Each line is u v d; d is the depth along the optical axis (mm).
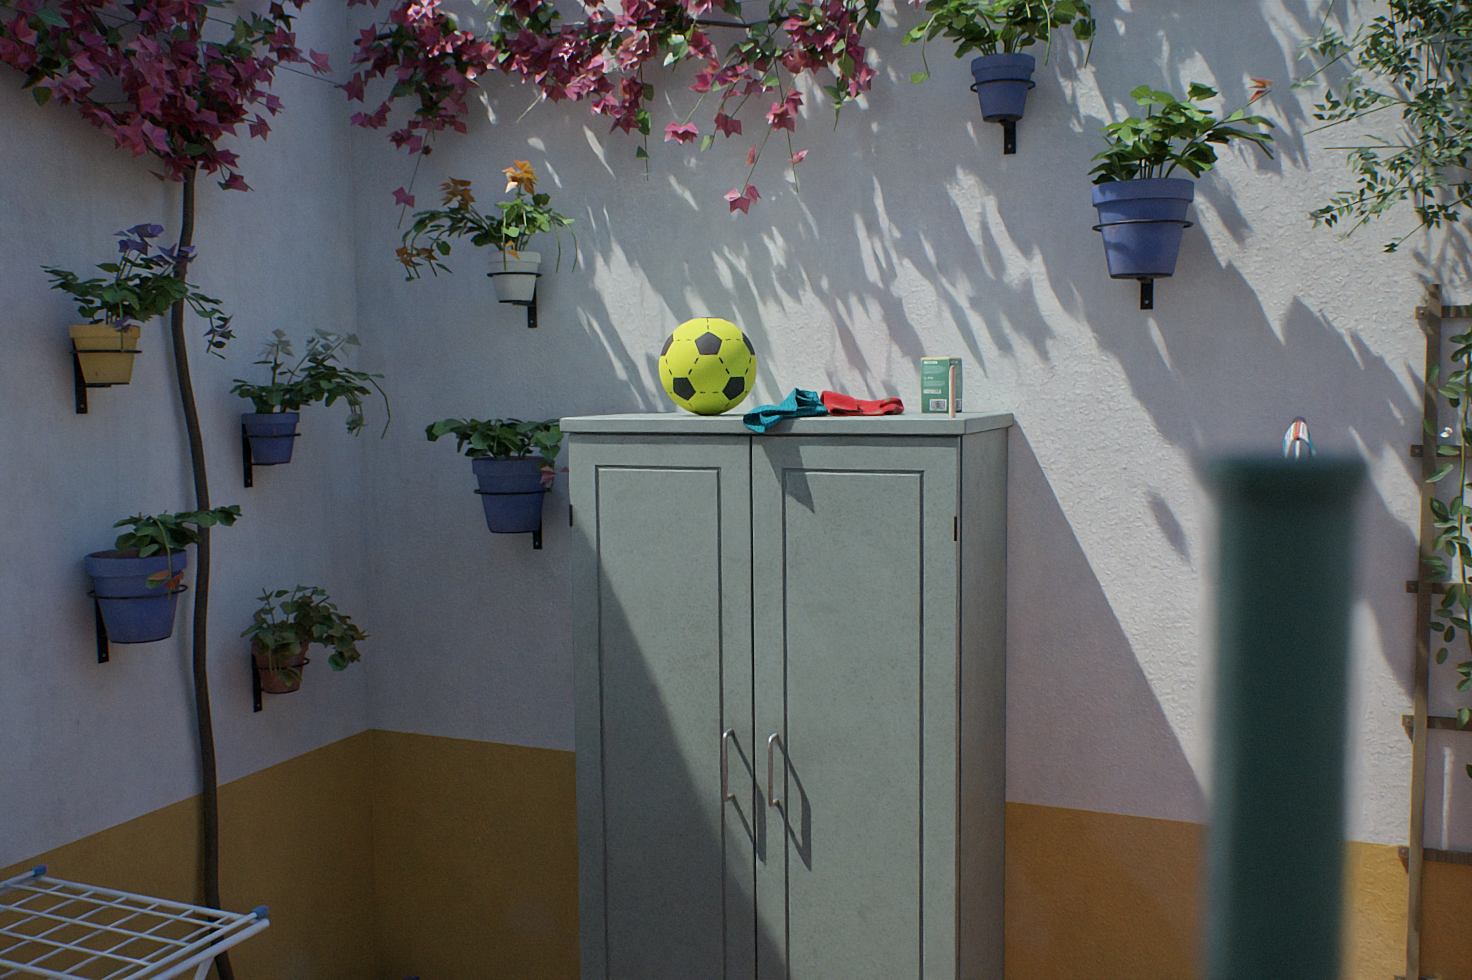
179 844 2868
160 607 2582
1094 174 2625
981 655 2552
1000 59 2544
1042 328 2689
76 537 2607
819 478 2459
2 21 2434
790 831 2542
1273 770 367
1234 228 2532
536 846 3278
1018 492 2736
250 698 3052
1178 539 2620
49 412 2545
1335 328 2478
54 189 2543
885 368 2826
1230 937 379
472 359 3233
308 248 3195
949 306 2761
